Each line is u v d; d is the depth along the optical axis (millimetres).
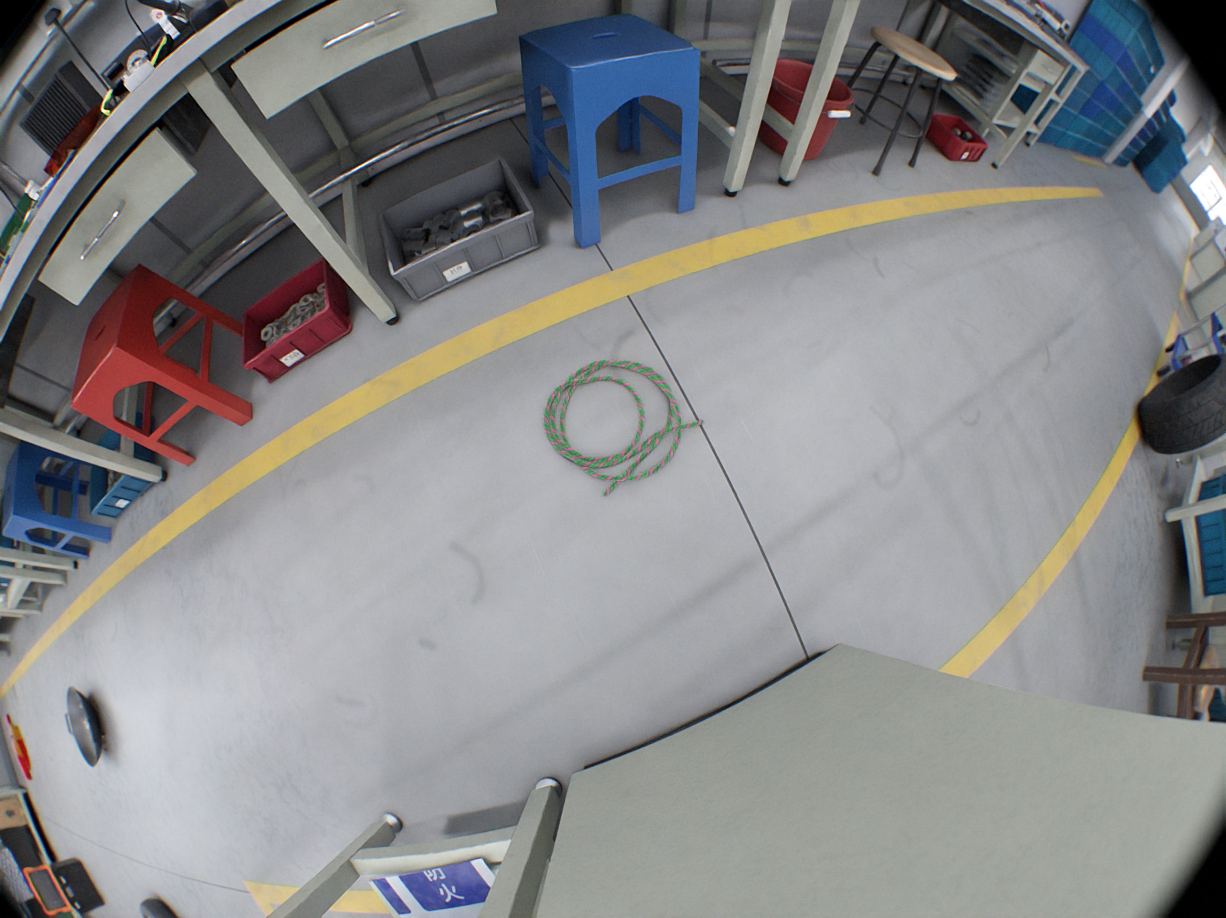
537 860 430
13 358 331
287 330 885
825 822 269
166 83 175
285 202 489
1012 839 114
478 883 446
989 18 393
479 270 922
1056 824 92
